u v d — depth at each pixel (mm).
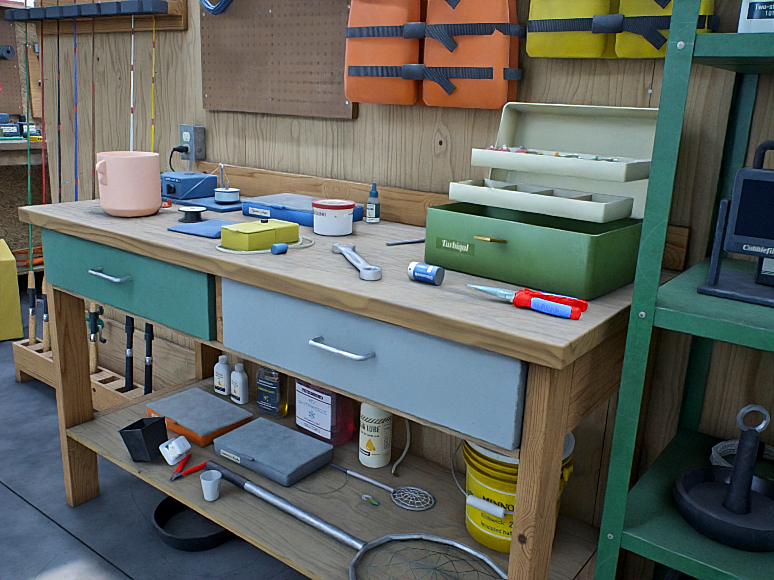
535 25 1447
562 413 1101
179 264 1464
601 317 1100
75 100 2505
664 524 1151
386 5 1628
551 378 1034
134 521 2029
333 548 1534
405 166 1821
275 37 1977
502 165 1386
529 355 1000
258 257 1402
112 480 2234
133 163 1721
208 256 1401
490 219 1276
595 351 1173
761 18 929
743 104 1318
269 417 2135
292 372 1374
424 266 1251
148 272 1577
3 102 4212
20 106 4295
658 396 1530
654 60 1404
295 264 1358
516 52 1558
